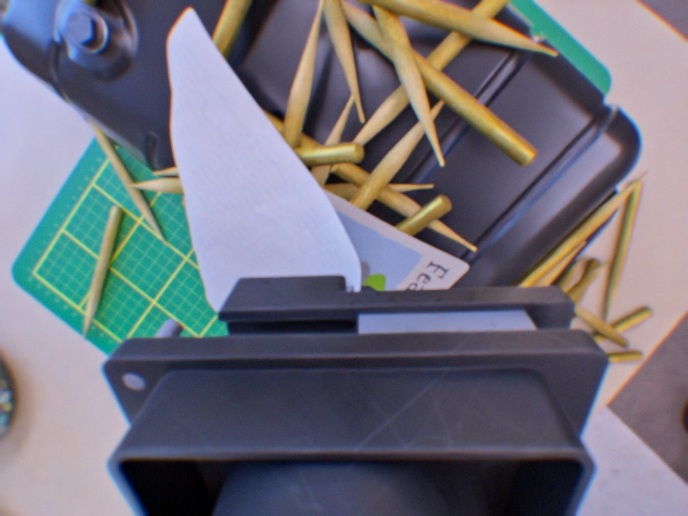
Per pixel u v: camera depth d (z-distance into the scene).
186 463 0.085
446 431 0.059
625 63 0.270
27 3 0.170
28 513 0.350
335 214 0.142
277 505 0.054
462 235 0.182
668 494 0.432
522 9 0.265
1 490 0.347
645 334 0.300
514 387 0.067
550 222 0.174
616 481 0.432
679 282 0.293
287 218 0.154
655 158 0.280
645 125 0.276
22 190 0.302
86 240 0.303
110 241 0.295
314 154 0.143
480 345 0.072
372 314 0.087
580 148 0.163
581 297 0.265
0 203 0.304
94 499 0.344
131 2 0.166
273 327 0.094
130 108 0.180
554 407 0.063
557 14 0.267
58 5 0.169
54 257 0.307
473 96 0.161
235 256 0.168
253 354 0.073
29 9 0.171
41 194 0.302
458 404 0.064
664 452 1.295
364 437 0.059
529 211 0.174
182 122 0.152
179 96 0.150
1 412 0.317
